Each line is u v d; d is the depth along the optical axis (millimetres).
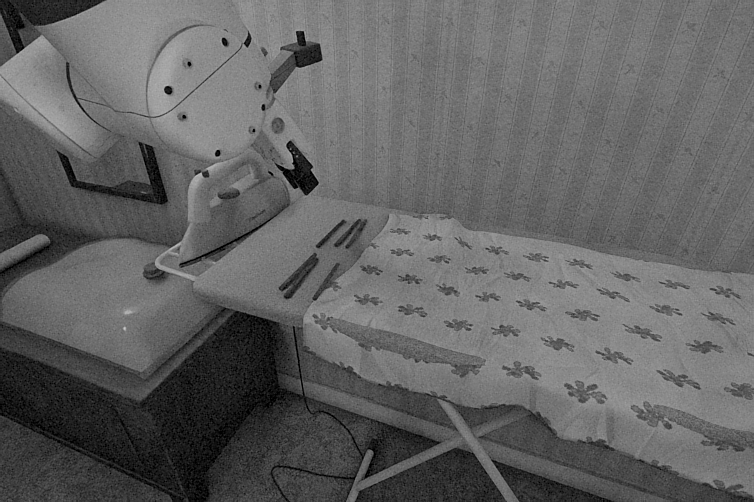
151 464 1064
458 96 809
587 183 802
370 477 1142
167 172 1206
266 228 775
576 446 1155
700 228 769
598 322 551
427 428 1337
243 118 319
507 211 890
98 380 912
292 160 571
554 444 1182
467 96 803
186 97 277
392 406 1365
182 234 1320
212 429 1151
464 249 700
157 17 255
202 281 628
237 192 765
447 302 585
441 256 676
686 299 596
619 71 696
